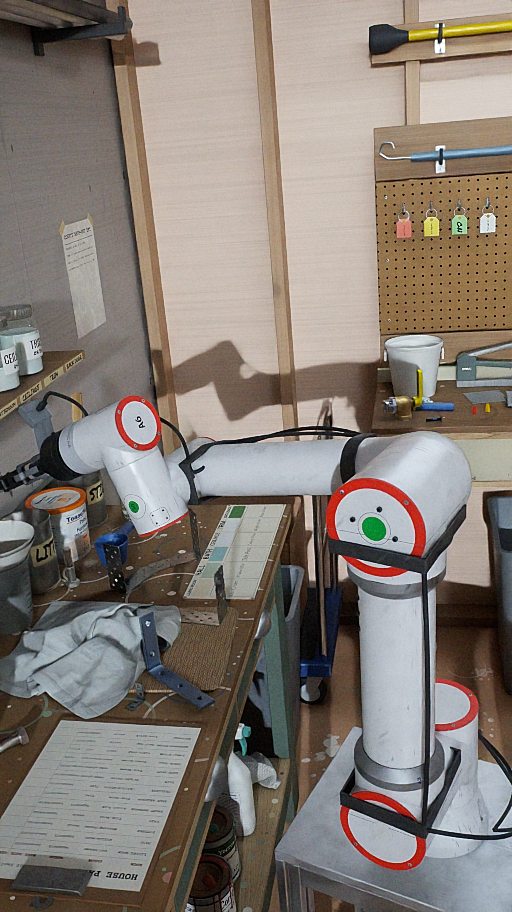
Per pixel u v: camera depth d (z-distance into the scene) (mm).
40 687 1341
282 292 2589
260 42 2347
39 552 1632
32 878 994
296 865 1256
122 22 1911
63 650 1410
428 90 2400
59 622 1542
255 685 2197
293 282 2659
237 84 2477
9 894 989
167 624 1425
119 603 1588
